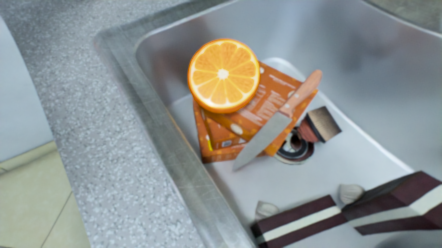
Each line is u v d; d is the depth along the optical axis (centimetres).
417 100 39.8
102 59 34.5
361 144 47.3
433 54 36.8
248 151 33.9
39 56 35.0
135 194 25.5
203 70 33.1
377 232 36.5
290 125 36.6
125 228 23.9
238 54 32.8
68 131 29.1
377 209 33.9
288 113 36.2
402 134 43.3
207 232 23.3
